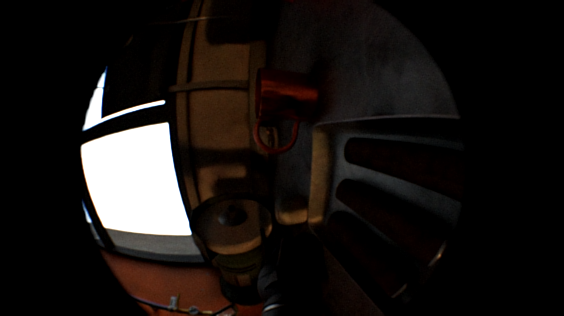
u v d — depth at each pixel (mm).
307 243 131
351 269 102
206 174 604
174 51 389
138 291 344
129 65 282
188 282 573
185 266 688
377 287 71
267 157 602
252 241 242
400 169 61
